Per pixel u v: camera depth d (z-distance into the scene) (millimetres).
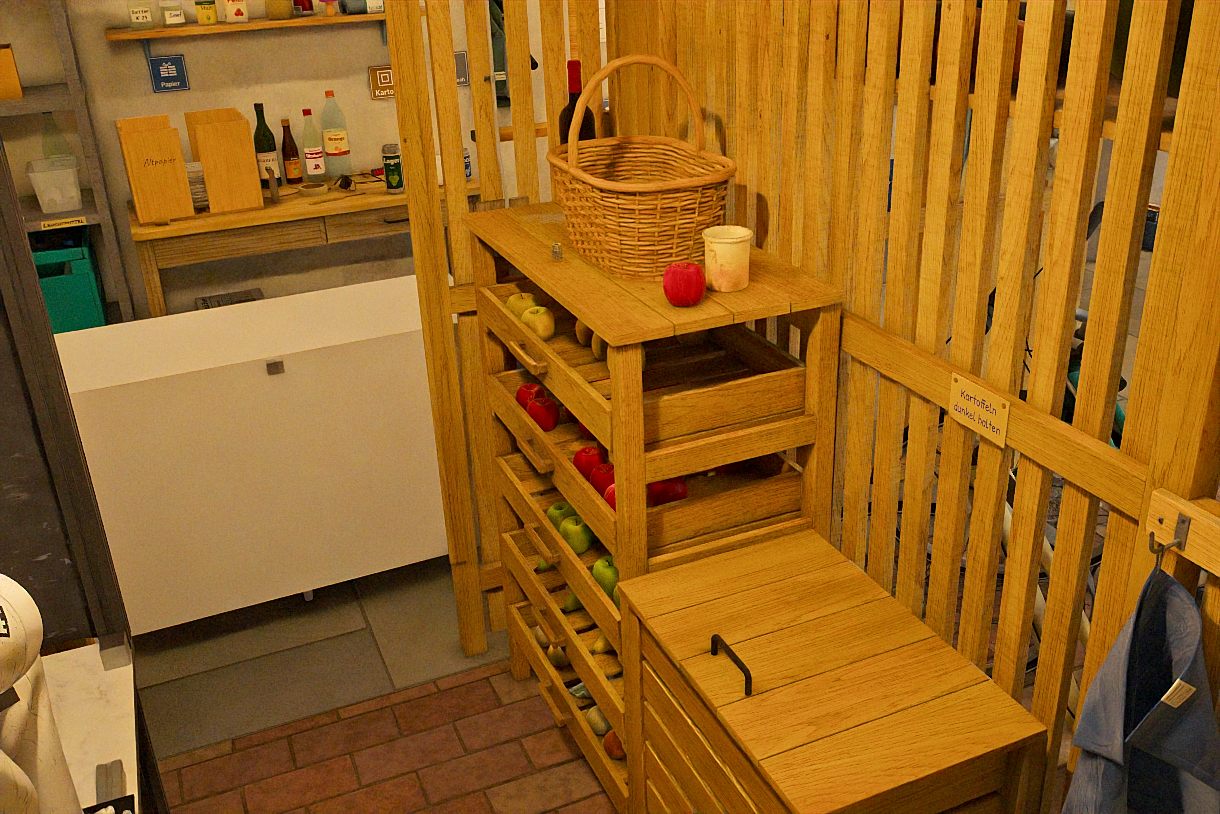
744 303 1810
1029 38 1412
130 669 1629
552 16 2442
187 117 3891
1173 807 1438
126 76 3876
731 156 2206
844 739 1469
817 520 2025
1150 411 1352
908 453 1833
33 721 1153
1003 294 1549
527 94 2484
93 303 3701
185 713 2793
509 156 4533
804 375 1946
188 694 2860
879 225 1796
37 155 3863
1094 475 1421
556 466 2138
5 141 3809
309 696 2834
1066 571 1543
